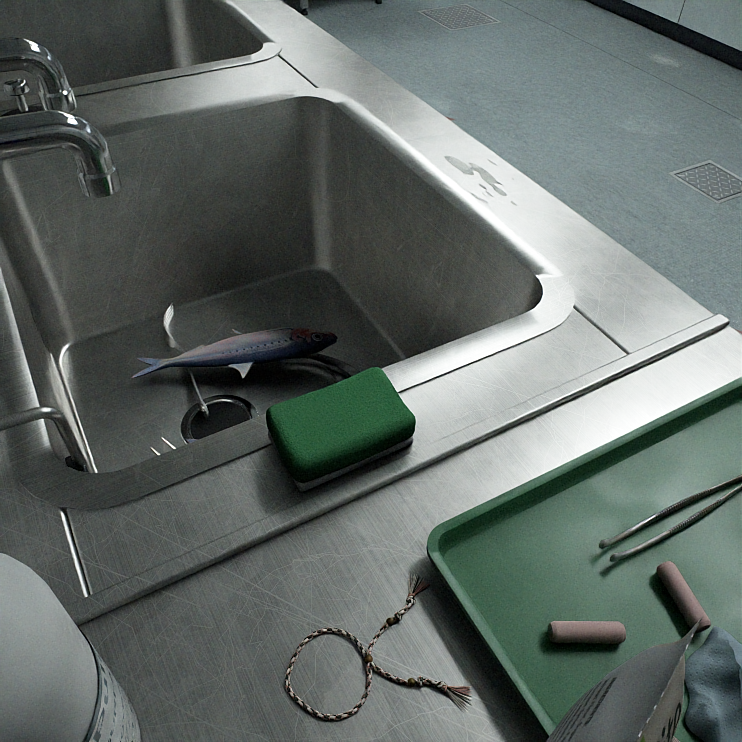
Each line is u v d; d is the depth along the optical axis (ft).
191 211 2.705
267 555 1.240
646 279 1.863
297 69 2.814
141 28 3.930
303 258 3.165
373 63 10.387
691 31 11.282
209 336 2.862
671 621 1.161
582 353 1.645
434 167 2.252
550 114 9.307
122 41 3.924
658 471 1.388
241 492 1.334
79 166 1.403
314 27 3.172
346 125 2.548
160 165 2.512
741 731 1.013
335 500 1.305
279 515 1.278
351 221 2.812
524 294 1.925
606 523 1.297
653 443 1.438
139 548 1.241
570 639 1.108
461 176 2.226
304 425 1.338
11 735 0.649
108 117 2.459
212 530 1.272
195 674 1.085
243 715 1.044
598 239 1.993
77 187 2.405
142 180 2.514
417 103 2.611
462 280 2.197
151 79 2.693
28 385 1.510
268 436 1.422
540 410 1.491
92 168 1.400
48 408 1.377
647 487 1.359
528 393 1.546
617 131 9.012
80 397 2.599
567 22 12.043
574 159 8.416
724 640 1.099
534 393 1.546
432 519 1.304
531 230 2.014
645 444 1.428
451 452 1.405
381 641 1.133
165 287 2.878
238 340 2.652
